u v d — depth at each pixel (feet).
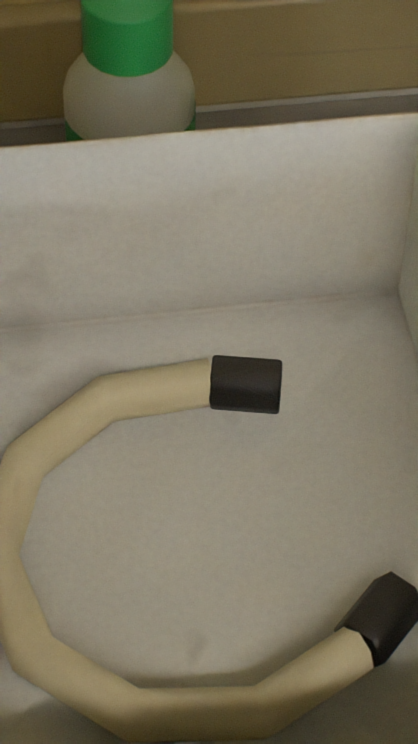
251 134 1.190
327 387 1.263
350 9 1.409
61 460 1.186
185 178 1.210
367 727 1.074
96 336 1.291
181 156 1.195
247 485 1.200
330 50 1.437
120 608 1.129
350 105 1.490
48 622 1.120
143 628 1.119
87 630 1.117
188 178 1.211
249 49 1.423
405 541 1.171
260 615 1.128
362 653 1.063
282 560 1.158
